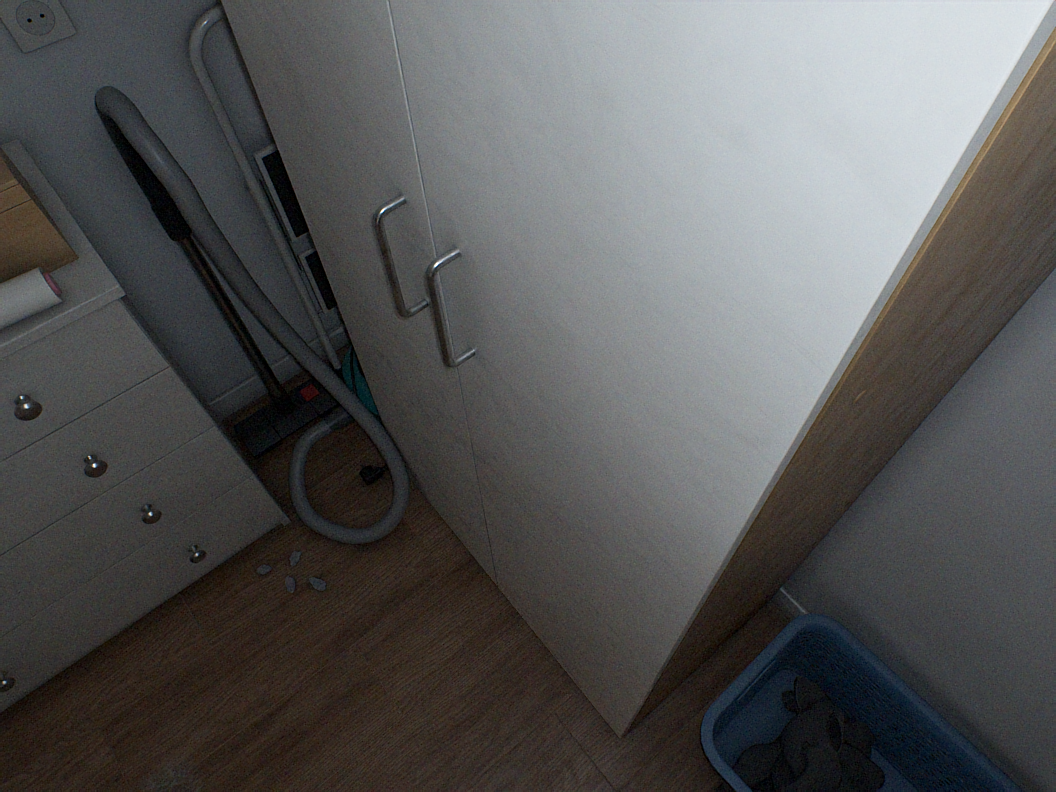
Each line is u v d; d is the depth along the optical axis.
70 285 1.046
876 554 1.289
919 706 1.357
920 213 0.284
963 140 0.255
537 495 0.954
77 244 1.086
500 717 1.580
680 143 0.368
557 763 1.533
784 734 1.440
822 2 0.268
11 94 1.177
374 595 1.722
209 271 1.552
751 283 0.385
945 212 0.298
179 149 1.412
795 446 0.453
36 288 0.987
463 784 1.515
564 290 0.562
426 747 1.552
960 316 0.531
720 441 0.502
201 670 1.641
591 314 0.548
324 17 0.635
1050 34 0.232
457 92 0.521
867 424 0.608
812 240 0.335
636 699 1.164
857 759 1.471
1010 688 1.204
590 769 1.526
